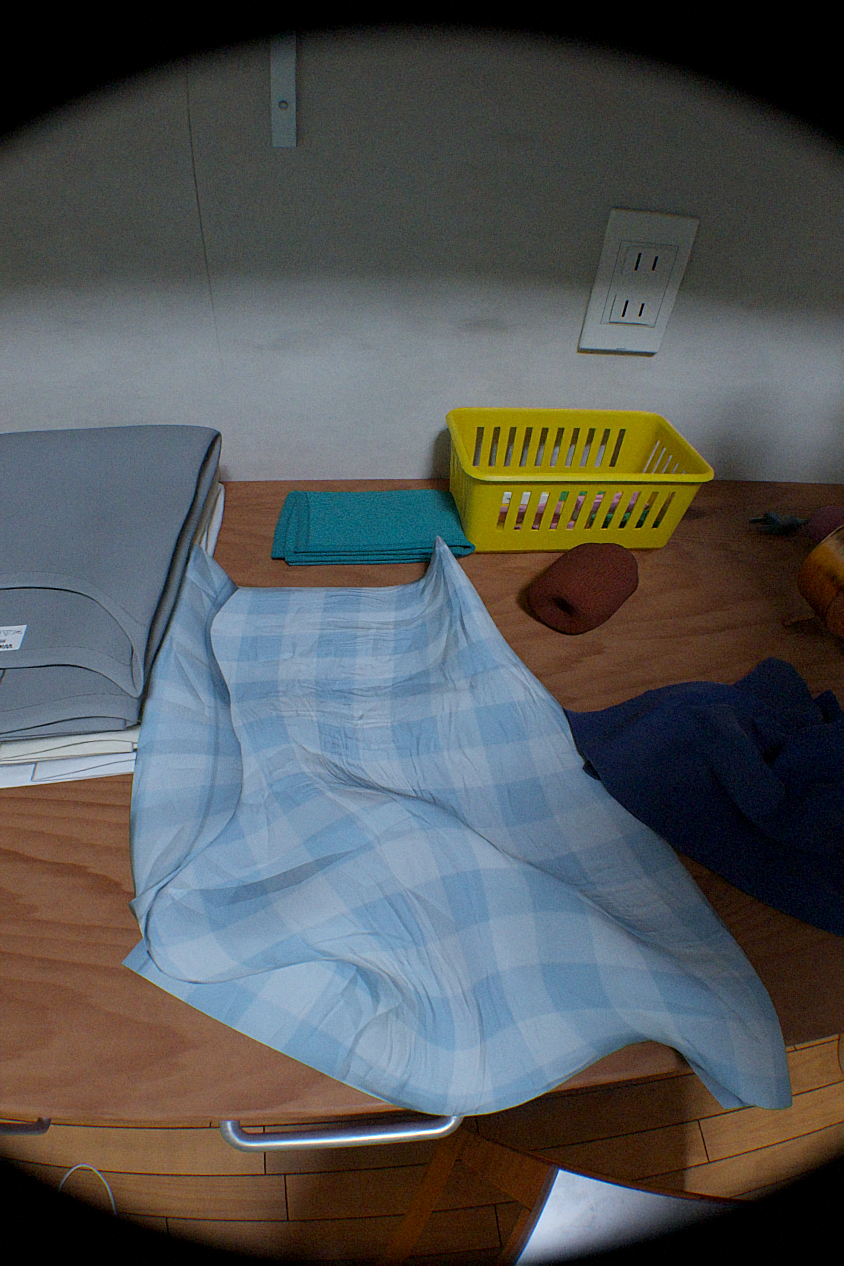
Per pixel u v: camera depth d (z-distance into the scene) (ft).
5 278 1.308
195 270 1.366
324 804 0.965
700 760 1.158
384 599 1.482
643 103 1.133
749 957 0.926
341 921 0.794
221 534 1.655
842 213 1.338
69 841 1.011
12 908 0.919
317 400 1.683
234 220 1.286
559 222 1.355
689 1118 2.661
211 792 0.956
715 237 1.397
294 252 1.361
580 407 1.777
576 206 1.326
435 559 1.421
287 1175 2.433
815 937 0.950
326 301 1.465
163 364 1.547
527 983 0.827
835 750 1.100
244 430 1.733
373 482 1.885
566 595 1.342
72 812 1.051
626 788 1.131
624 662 1.387
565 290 1.494
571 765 1.148
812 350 1.667
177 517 1.231
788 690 1.315
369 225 1.329
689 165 1.253
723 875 1.020
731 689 1.262
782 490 2.008
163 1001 0.842
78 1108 0.724
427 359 1.617
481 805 1.089
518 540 1.602
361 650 1.359
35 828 1.023
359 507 1.686
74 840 1.013
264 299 1.444
